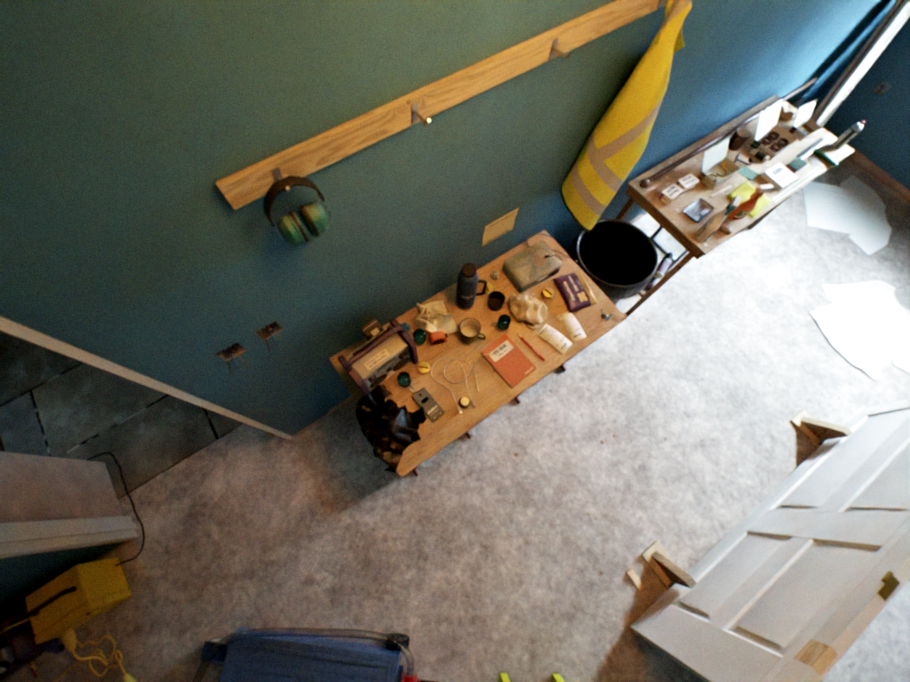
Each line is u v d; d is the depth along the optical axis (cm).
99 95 60.5
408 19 78.9
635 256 221.9
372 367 151.4
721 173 219.8
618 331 268.4
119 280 87.5
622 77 138.7
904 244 297.8
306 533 220.4
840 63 285.8
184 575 212.1
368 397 160.3
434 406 165.7
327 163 92.7
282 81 74.4
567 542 220.1
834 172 323.9
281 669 183.1
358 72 81.7
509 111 118.5
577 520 224.4
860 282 284.9
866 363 261.2
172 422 242.6
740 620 159.9
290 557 215.9
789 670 126.7
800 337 268.1
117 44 57.1
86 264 80.3
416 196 124.9
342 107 85.8
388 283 158.2
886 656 201.6
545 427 243.7
